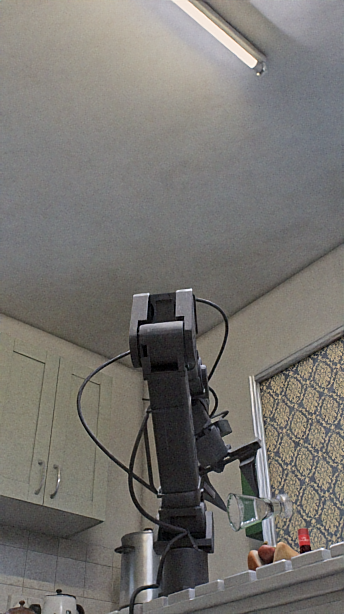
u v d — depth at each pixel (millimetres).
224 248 2824
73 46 2035
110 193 2550
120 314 3220
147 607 785
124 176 2479
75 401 2844
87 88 2160
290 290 2959
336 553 595
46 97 2187
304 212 2648
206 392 1056
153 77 2128
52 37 2009
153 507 3124
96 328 3318
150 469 830
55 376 2826
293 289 2945
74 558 2803
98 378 2996
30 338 3250
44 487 2516
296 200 2592
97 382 2980
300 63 2092
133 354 811
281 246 2817
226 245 2808
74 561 2796
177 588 777
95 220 2673
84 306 3162
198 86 2158
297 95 2191
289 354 2095
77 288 3044
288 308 2920
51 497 2510
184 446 828
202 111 2239
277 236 2764
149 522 3102
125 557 2629
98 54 2058
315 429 1918
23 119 2259
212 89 2168
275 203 2604
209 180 2500
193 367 987
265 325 3001
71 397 2840
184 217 2664
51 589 2660
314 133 2321
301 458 1918
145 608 787
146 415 818
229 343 3165
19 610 2011
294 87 2165
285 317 2912
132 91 2171
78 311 3195
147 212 2638
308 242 2798
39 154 2387
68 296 3094
